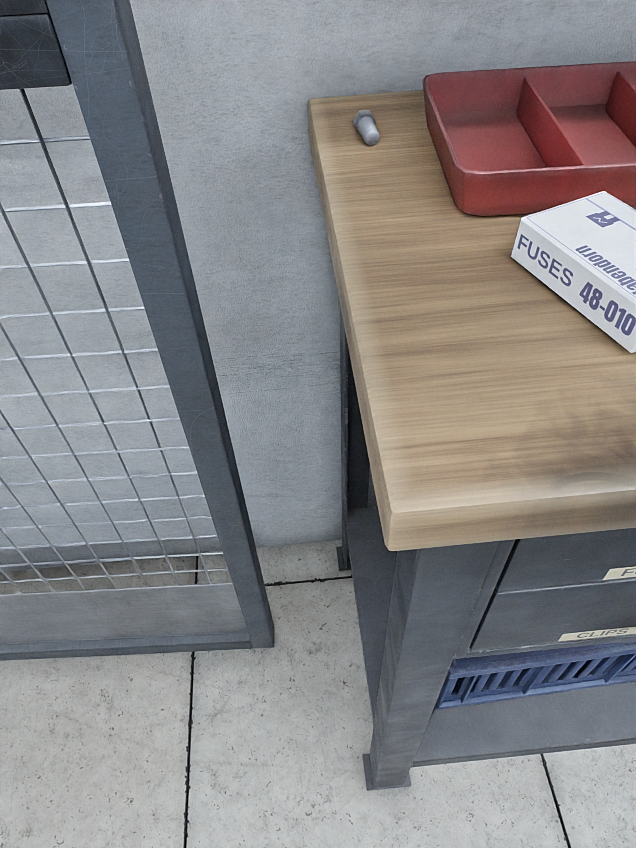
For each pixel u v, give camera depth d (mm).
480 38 582
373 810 973
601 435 308
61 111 600
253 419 976
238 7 546
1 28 352
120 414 940
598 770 995
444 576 407
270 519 1211
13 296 759
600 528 311
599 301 346
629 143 499
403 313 377
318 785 999
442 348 355
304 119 625
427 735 895
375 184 482
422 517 288
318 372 907
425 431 314
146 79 405
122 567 1274
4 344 816
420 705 640
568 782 986
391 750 790
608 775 990
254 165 658
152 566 1273
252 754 1033
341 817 968
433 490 291
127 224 450
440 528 297
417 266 408
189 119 616
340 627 1170
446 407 325
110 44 360
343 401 874
